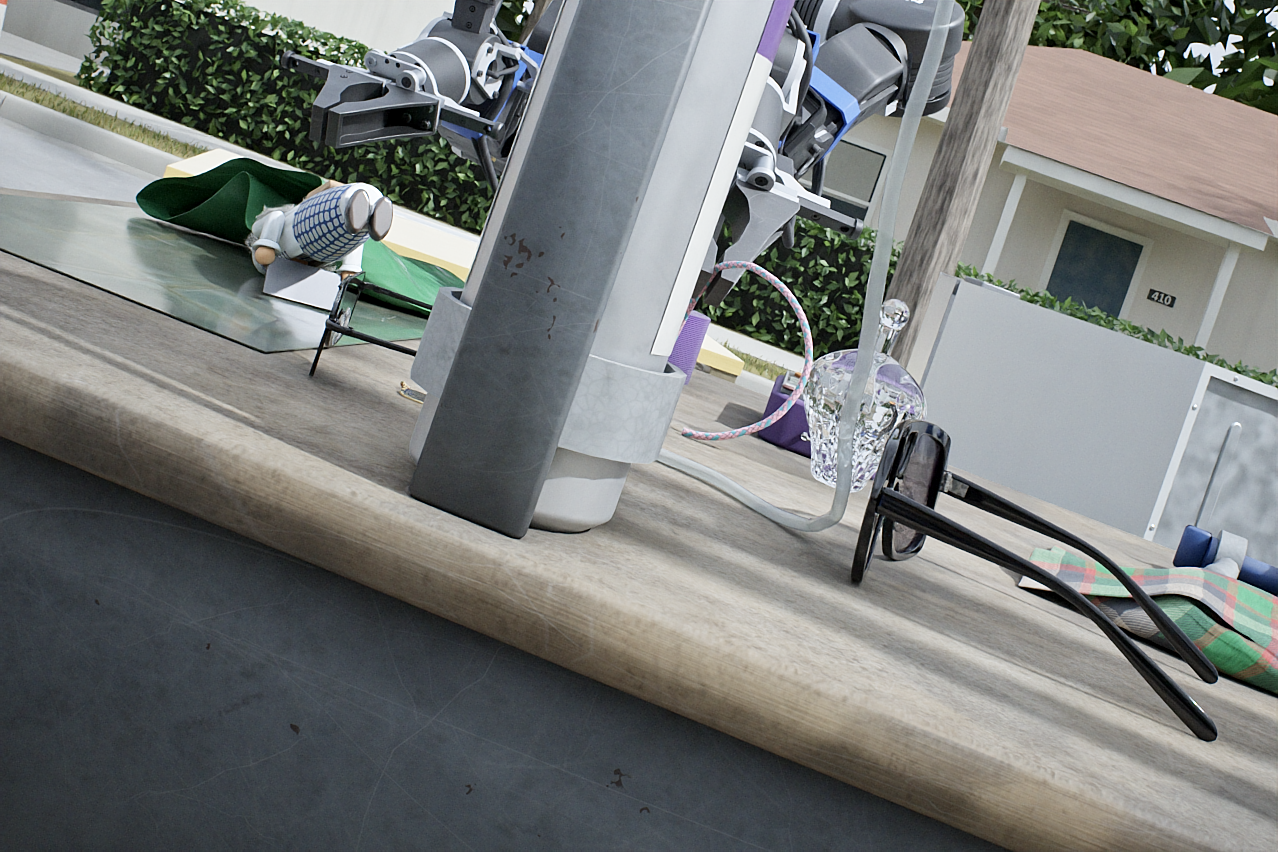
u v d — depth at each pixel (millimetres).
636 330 502
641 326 502
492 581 458
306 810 488
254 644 492
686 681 450
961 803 439
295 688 490
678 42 477
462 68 1166
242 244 920
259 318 700
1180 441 1998
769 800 470
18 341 501
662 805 474
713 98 500
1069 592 555
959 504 952
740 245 883
